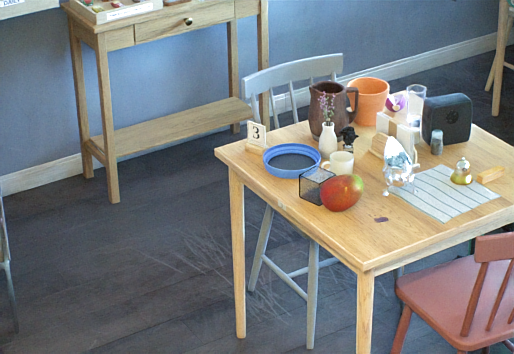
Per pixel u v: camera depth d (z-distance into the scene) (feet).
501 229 15.416
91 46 15.232
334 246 10.770
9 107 15.900
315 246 12.854
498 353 13.158
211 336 13.533
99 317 13.889
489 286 11.706
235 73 17.412
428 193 11.467
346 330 13.585
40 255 15.074
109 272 14.710
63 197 16.344
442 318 11.260
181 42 16.974
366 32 18.805
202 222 15.705
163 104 17.256
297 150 12.208
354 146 12.341
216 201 16.175
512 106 18.567
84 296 14.267
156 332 13.617
